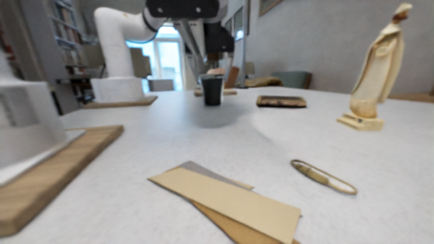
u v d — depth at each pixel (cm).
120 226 9.8
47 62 241.1
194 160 17.2
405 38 93.1
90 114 40.6
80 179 14.5
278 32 199.7
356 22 116.3
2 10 205.9
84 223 10.1
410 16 90.2
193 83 580.0
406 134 22.8
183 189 12.1
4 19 208.9
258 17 239.5
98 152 18.7
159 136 24.4
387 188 12.4
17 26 214.1
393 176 13.8
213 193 11.6
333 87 138.4
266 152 18.6
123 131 27.1
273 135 23.7
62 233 9.5
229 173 14.8
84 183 13.9
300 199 11.5
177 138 23.5
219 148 19.9
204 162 16.8
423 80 88.1
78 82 250.4
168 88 270.2
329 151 18.5
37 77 236.6
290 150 18.9
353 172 14.5
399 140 20.9
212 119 33.1
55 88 253.8
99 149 18.9
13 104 13.4
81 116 38.7
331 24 134.1
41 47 233.9
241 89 98.9
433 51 83.7
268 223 9.2
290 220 9.3
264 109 41.3
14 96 13.5
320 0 141.3
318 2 143.3
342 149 18.9
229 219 9.6
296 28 171.1
